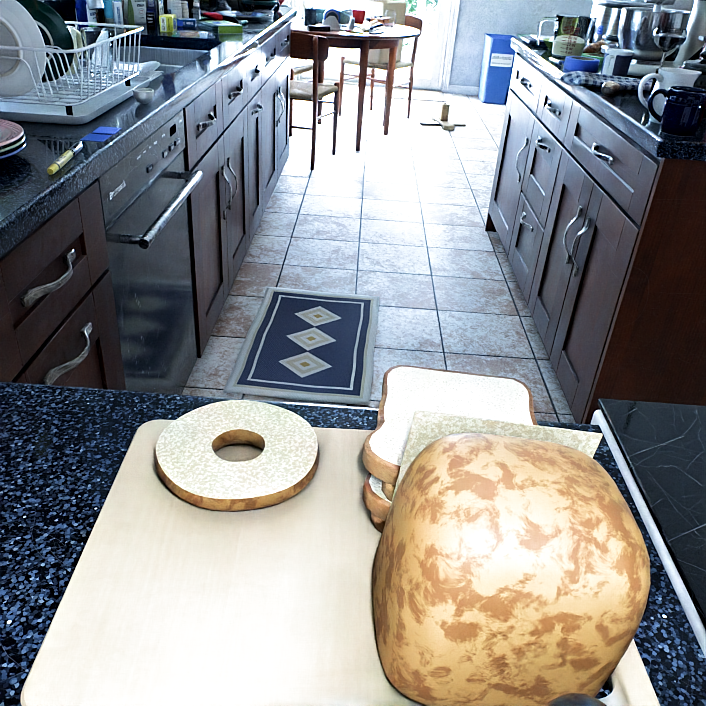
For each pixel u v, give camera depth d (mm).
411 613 280
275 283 2807
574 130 2105
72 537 400
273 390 2126
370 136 5078
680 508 452
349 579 372
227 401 476
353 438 478
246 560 379
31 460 456
